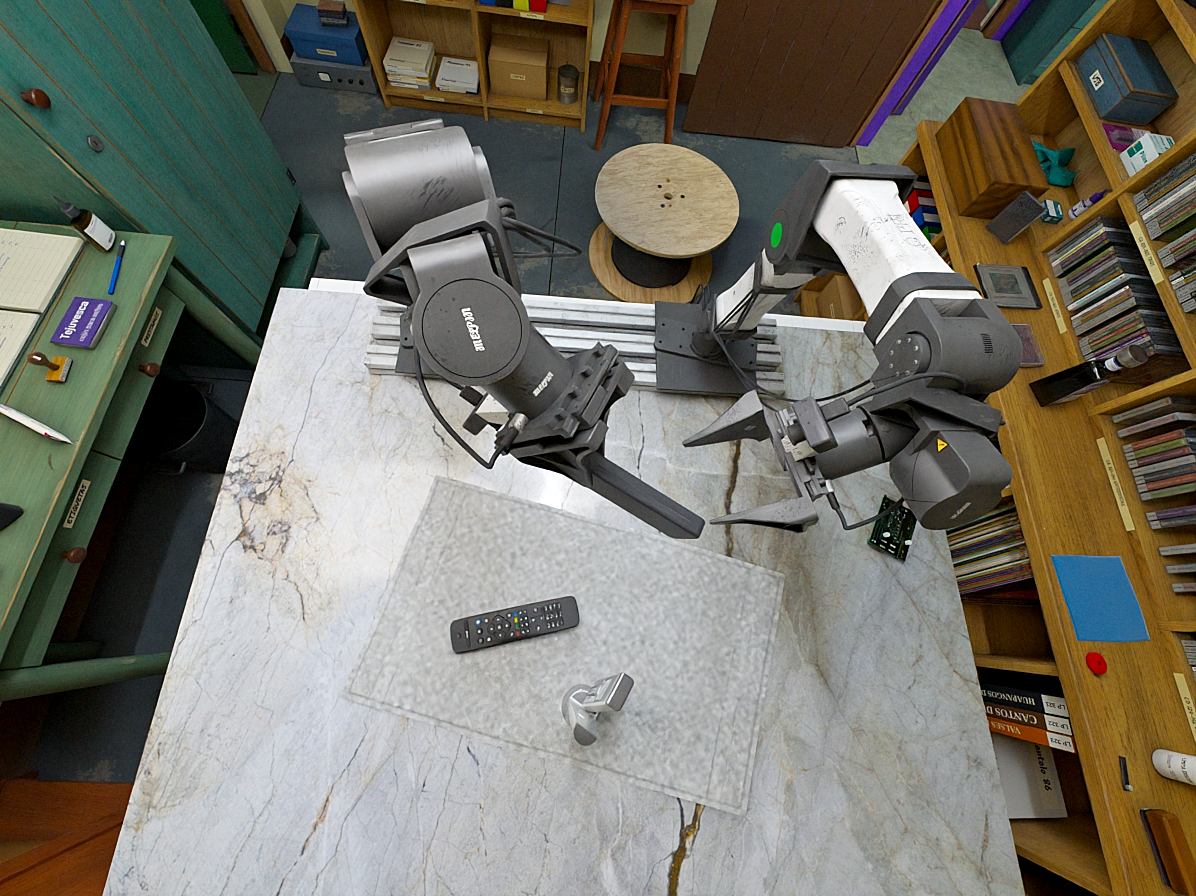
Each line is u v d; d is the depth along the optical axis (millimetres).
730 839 690
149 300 1016
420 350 228
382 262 260
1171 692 857
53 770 1296
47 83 863
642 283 2010
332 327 904
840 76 2128
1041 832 1007
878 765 742
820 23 1935
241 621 722
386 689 708
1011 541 1052
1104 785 792
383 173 252
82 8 912
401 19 2167
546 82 2199
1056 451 1008
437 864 646
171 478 1589
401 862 643
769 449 909
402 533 789
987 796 743
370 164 251
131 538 1515
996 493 343
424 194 261
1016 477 989
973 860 711
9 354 923
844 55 2049
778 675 773
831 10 1892
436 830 659
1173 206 932
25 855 844
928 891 692
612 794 695
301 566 757
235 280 1398
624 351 905
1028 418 1029
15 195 1006
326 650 720
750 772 719
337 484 806
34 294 967
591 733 561
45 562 880
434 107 2267
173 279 1114
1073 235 1119
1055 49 2629
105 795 1222
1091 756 813
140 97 1050
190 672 693
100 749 1323
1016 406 1037
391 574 766
